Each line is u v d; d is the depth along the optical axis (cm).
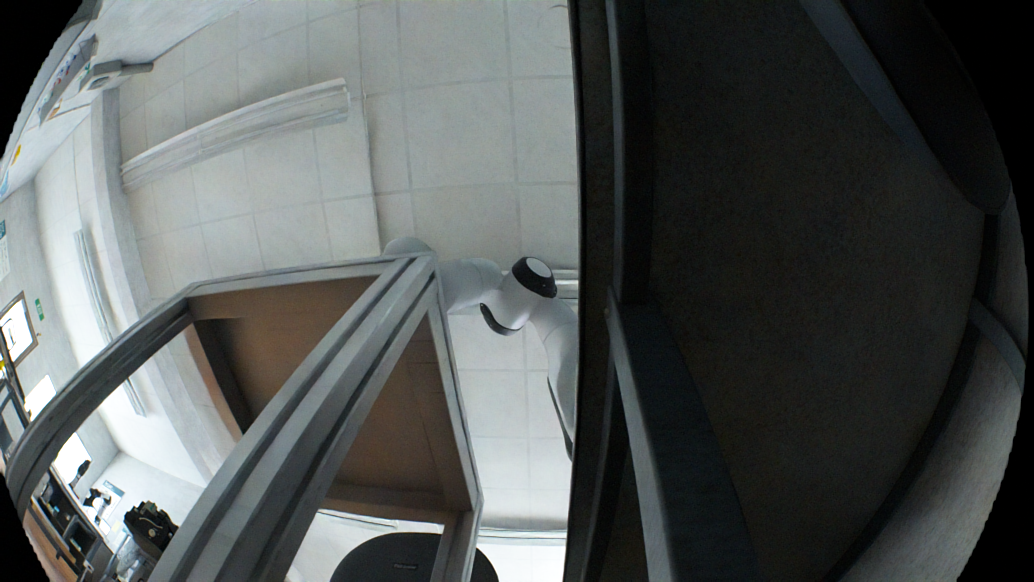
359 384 26.9
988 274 25.7
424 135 219.7
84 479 353.7
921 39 5.6
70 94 131.3
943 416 37.6
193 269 275.3
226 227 256.0
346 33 192.9
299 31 191.7
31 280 274.1
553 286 101.2
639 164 29.4
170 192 246.3
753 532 54.6
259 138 217.6
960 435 35.2
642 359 27.0
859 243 32.8
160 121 219.1
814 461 46.7
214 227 256.8
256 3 180.0
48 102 96.5
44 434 18.2
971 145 6.7
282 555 15.1
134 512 105.9
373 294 34.5
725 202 33.8
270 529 14.8
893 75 7.8
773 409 43.1
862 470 47.3
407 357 43.7
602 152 33.4
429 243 248.5
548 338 100.7
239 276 46.7
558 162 219.8
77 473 177.9
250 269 269.3
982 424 28.0
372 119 217.2
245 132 216.2
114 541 295.9
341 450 22.4
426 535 94.1
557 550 375.1
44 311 309.3
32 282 277.0
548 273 100.4
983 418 28.0
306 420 19.8
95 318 309.3
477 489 57.5
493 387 289.7
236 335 50.3
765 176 32.0
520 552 382.0
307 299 41.9
